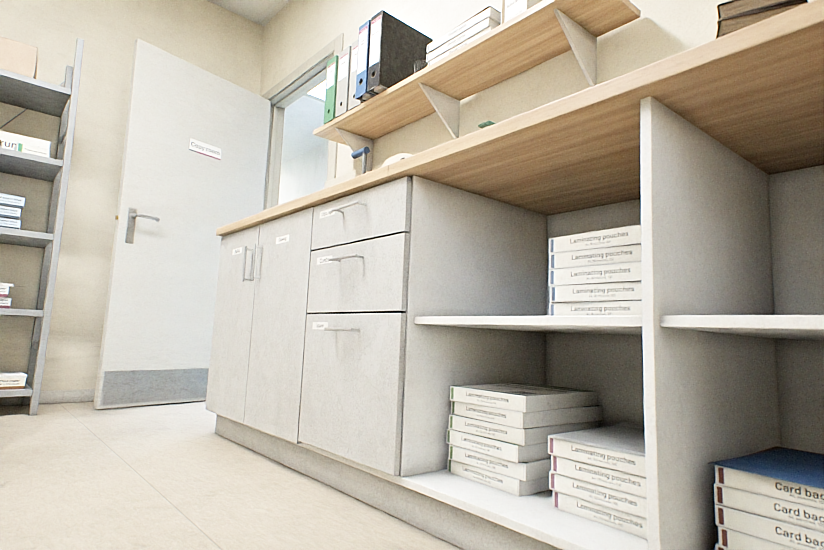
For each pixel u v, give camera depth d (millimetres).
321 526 1191
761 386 1090
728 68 770
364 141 2525
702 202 964
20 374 2585
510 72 1869
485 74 1889
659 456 791
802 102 868
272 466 1700
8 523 1166
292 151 6505
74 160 3061
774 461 875
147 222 2940
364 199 1442
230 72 3702
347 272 1468
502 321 1066
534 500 1094
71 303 3001
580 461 1006
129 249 2857
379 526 1205
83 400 2997
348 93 2314
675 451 825
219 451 1884
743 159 1117
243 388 1925
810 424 1111
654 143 855
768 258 1177
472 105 2070
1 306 2507
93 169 3118
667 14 1497
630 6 1501
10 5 2932
